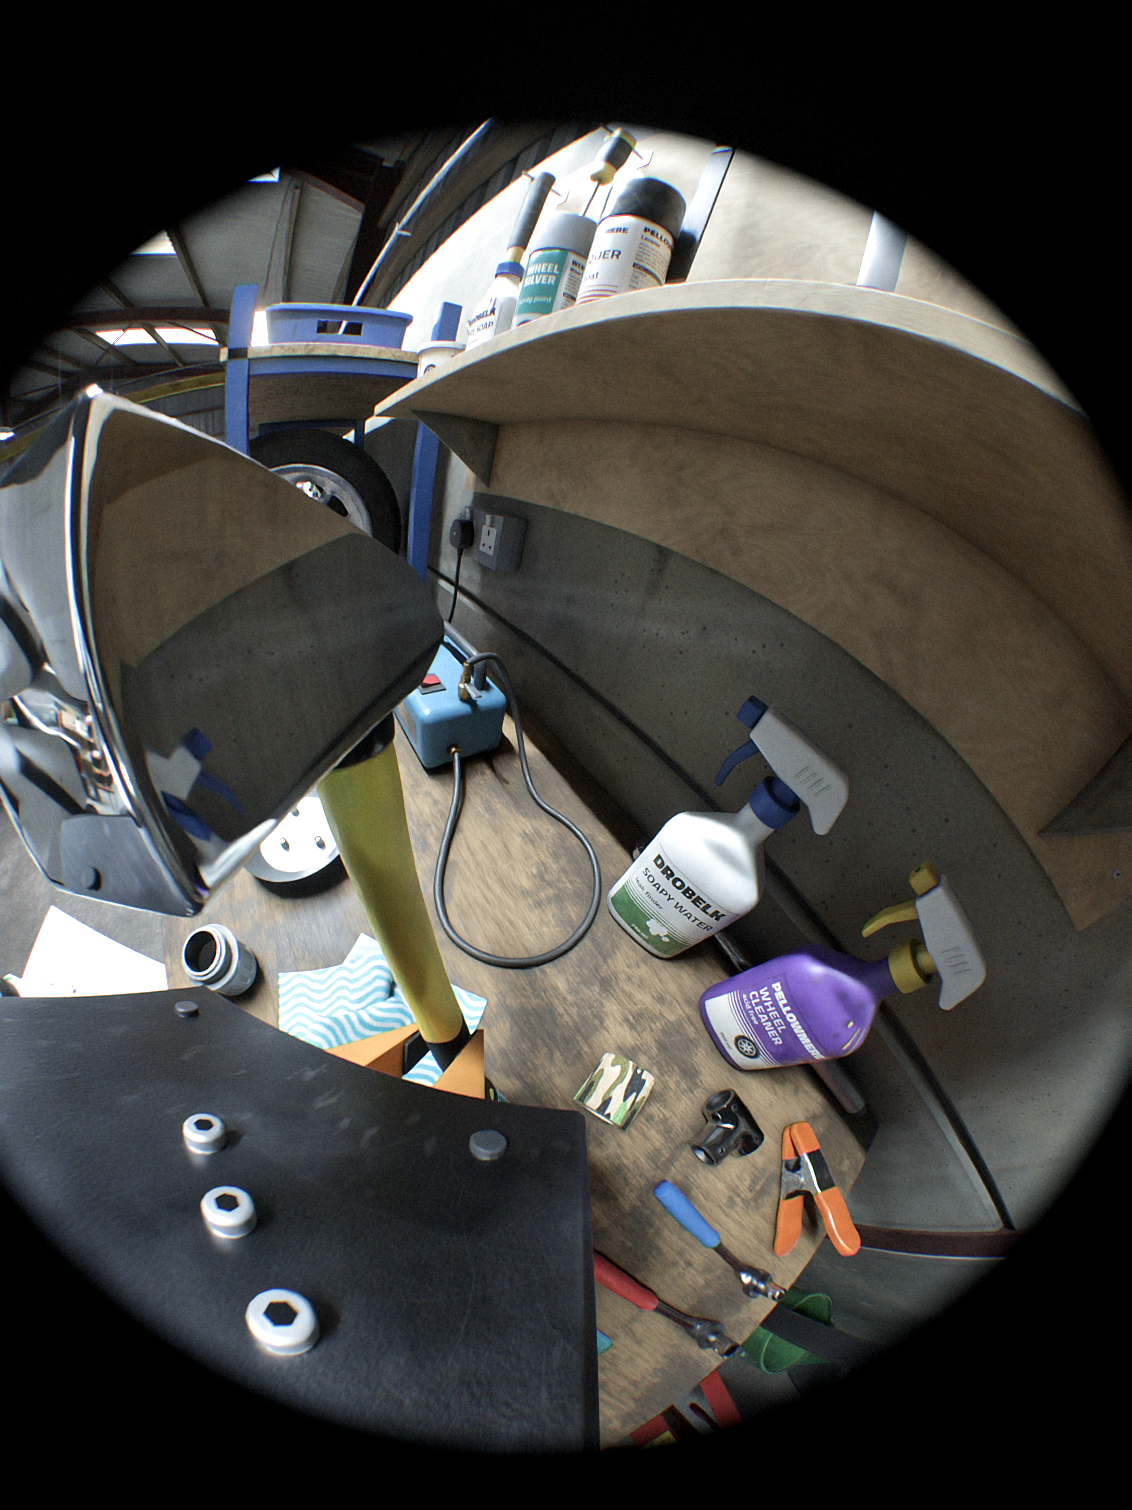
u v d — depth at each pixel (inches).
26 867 21.77
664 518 10.20
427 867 13.94
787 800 7.35
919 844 6.86
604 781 19.48
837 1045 6.10
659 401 6.08
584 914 13.97
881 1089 7.63
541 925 13.29
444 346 8.62
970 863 5.32
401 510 31.71
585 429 10.62
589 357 4.45
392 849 2.78
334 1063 2.04
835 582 6.64
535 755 20.01
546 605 18.48
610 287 3.27
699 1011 11.67
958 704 4.76
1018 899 3.75
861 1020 5.73
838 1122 7.77
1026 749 3.20
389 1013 8.92
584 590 15.81
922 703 5.67
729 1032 9.87
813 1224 4.42
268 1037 2.05
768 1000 8.42
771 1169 6.77
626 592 13.87
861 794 8.43
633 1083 8.04
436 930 12.24
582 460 11.61
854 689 7.78
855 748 8.28
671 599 12.24
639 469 9.90
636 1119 8.55
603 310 2.66
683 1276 3.92
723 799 13.37
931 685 5.31
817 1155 6.07
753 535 8.01
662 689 14.27
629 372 4.77
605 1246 5.09
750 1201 5.90
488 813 16.53
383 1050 3.70
